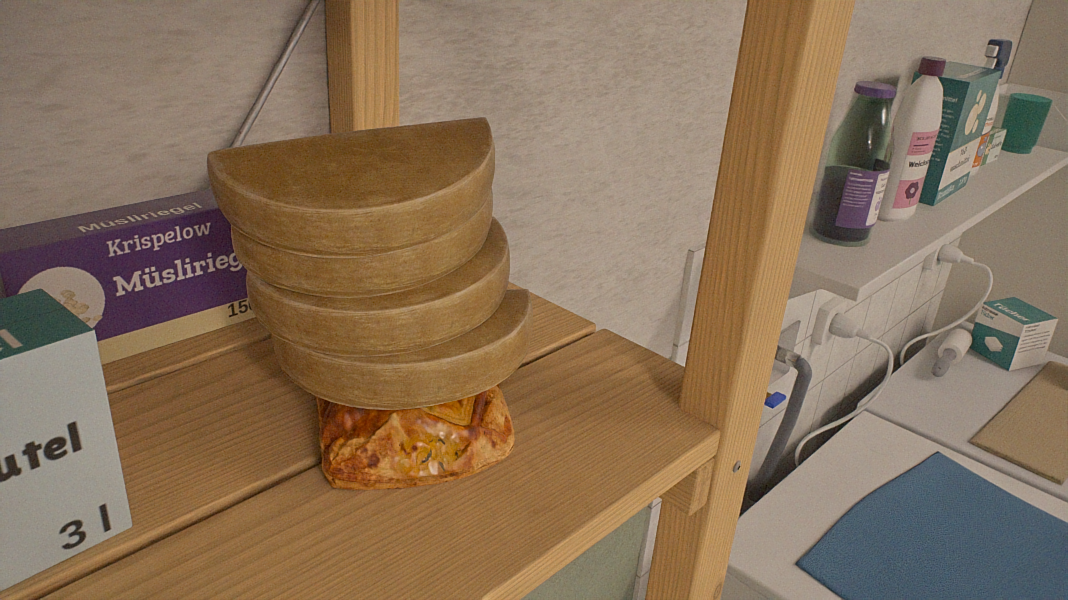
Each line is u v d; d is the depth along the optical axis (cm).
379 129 41.2
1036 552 138.0
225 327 53.3
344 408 41.0
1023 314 192.4
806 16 36.8
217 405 45.6
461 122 42.5
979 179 150.8
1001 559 135.9
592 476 42.4
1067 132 171.6
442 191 37.5
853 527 140.3
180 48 55.2
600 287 102.0
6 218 51.2
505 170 82.2
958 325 212.7
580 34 83.1
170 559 35.5
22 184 51.2
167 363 49.1
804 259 111.6
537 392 49.0
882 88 108.7
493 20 74.1
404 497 40.0
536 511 39.7
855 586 128.2
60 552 34.6
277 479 41.0
